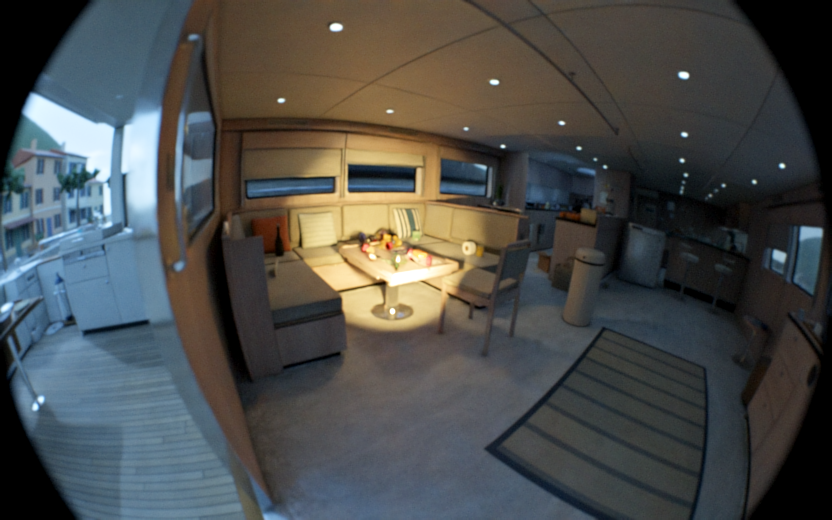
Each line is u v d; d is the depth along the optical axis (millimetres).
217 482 689
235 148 2334
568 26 658
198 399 470
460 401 1439
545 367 1719
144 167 307
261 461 890
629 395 1282
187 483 604
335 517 701
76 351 891
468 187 7570
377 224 3512
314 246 2885
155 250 365
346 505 768
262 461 892
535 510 711
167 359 411
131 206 308
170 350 415
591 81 1104
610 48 689
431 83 1677
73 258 975
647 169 3018
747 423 475
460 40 1003
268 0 542
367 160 3319
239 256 1238
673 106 896
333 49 1099
